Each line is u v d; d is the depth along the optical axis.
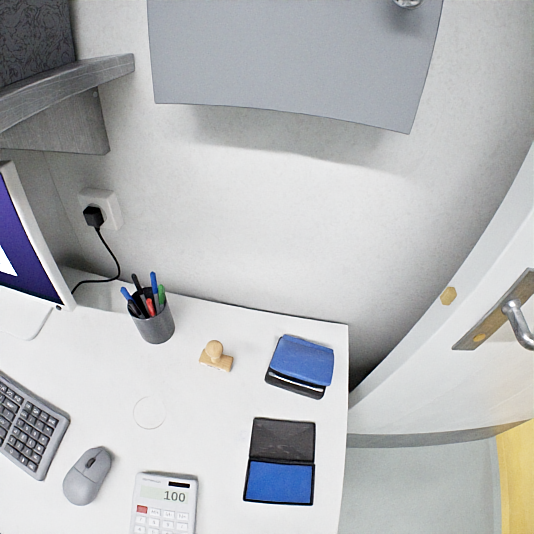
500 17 0.197
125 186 0.508
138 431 0.400
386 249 0.489
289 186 0.445
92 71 0.268
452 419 0.592
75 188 0.537
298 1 0.202
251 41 0.237
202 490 0.339
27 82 0.210
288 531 0.292
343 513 0.746
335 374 0.499
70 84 0.242
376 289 0.564
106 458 0.341
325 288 0.592
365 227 0.467
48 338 0.508
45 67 0.277
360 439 0.792
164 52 0.255
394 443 0.837
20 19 0.206
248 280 0.622
